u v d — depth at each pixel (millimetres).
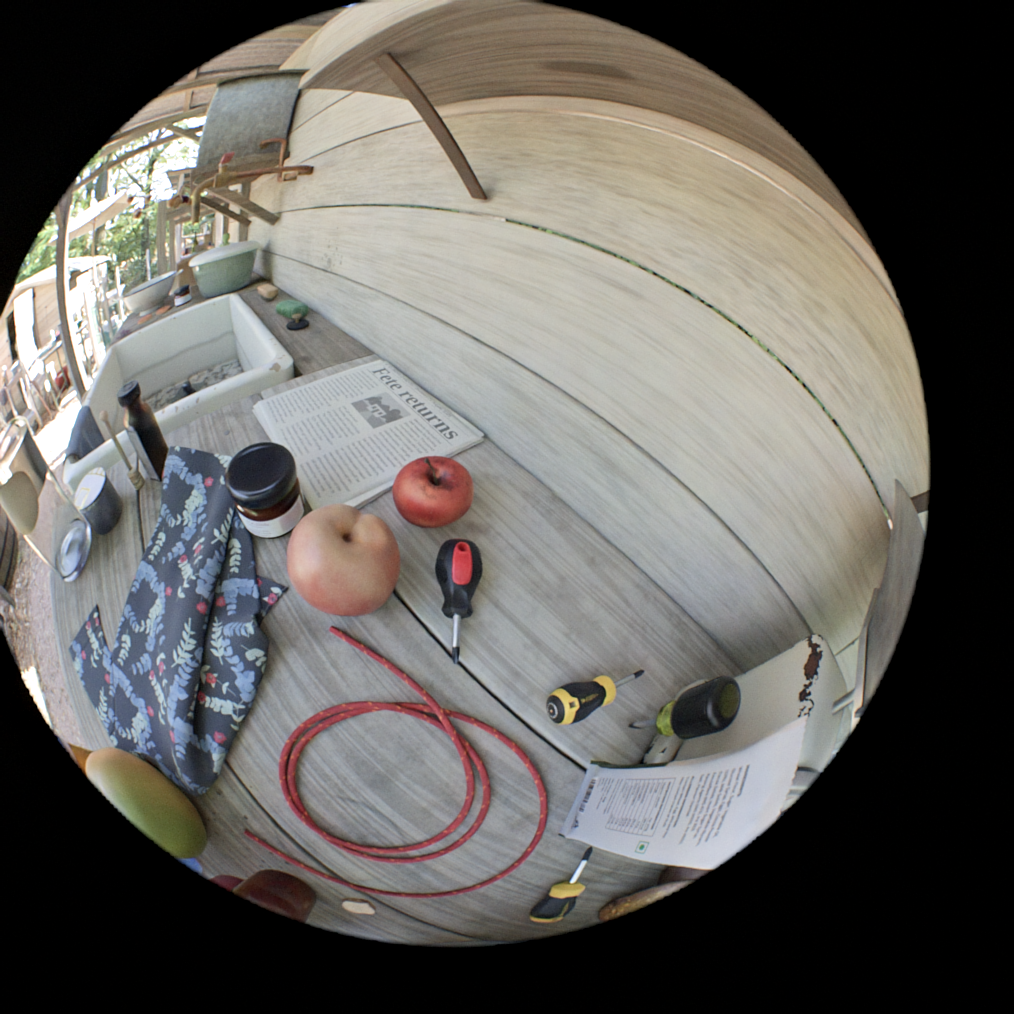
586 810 97
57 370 1507
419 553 275
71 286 1112
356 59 61
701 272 148
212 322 662
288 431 340
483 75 100
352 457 330
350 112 266
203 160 291
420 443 361
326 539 181
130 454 273
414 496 255
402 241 358
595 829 74
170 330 567
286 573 236
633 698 195
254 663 165
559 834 101
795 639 142
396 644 216
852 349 59
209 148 270
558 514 331
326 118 305
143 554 200
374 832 100
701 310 165
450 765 152
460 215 278
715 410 190
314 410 372
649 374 225
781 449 148
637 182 140
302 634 204
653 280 183
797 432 132
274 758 127
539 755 161
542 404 322
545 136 159
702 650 225
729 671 202
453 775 147
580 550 302
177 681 124
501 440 388
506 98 145
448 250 315
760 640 185
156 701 110
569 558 294
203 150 262
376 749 154
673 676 207
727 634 222
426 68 91
